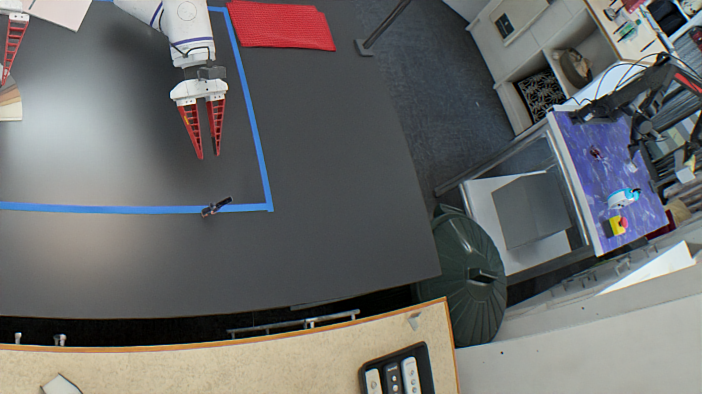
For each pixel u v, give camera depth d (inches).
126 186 39.01
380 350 27.88
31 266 34.25
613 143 40.30
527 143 48.26
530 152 73.55
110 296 33.03
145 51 48.30
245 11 52.76
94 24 50.09
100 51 47.91
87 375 27.86
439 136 76.34
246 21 51.77
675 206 50.94
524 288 53.93
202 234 36.47
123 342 54.38
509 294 53.79
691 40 59.52
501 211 55.01
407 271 33.55
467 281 36.62
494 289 35.55
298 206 38.14
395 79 85.09
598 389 13.98
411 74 86.26
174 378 27.75
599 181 36.34
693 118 55.76
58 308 32.27
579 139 40.94
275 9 53.39
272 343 29.16
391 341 28.25
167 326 55.84
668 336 10.45
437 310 29.43
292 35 50.97
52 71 45.99
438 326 28.45
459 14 100.83
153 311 32.34
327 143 42.40
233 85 46.30
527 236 47.79
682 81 25.81
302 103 45.34
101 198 38.21
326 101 45.64
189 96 37.87
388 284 32.93
